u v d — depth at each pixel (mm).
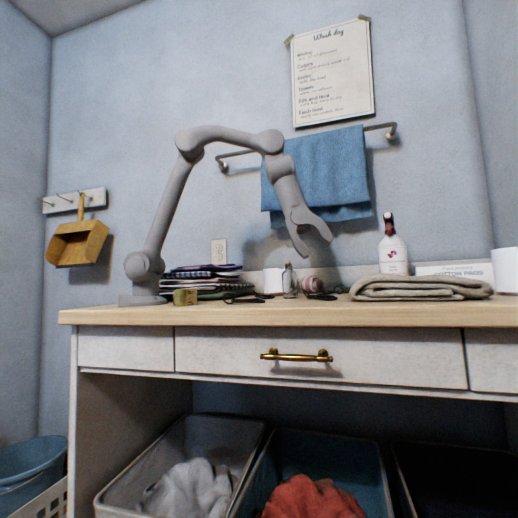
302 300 611
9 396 1239
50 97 1526
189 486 716
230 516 546
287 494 637
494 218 849
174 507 666
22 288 1323
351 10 1062
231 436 941
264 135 690
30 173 1397
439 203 915
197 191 1194
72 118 1460
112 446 705
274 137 687
